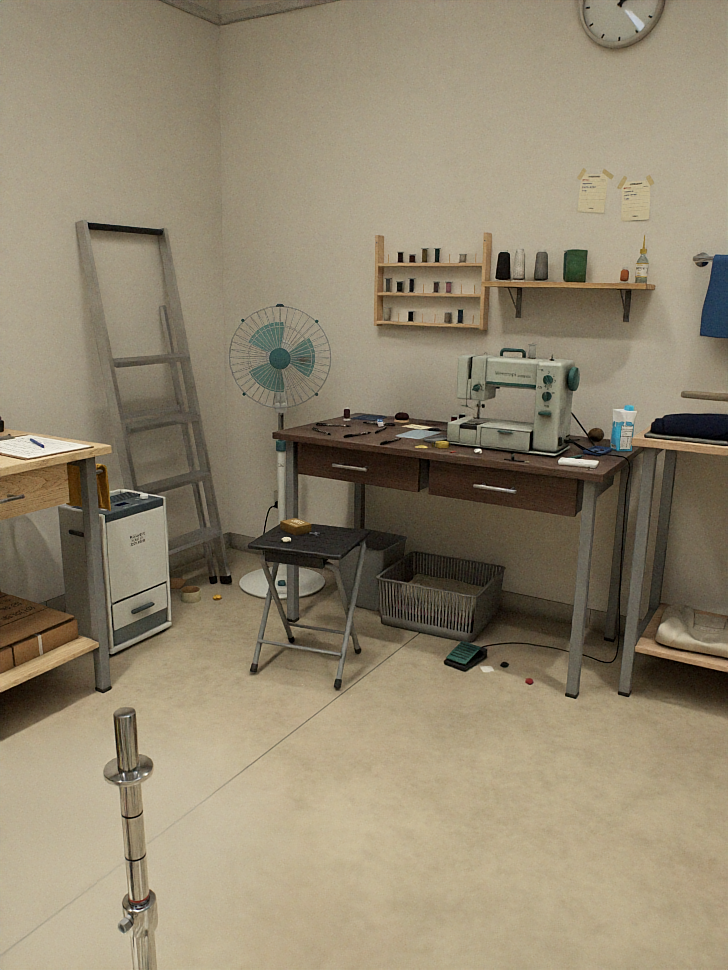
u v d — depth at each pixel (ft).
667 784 6.697
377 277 10.343
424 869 5.669
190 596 10.498
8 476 6.803
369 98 10.077
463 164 9.608
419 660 8.985
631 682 8.207
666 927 5.124
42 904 5.239
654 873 5.630
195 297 11.420
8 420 9.031
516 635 9.682
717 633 8.240
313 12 10.245
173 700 8.000
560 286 8.773
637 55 8.357
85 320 9.785
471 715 7.811
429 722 7.672
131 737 2.404
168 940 4.976
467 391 8.619
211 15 10.788
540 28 8.819
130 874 2.514
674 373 8.815
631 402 9.125
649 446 7.467
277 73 10.706
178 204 10.872
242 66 10.975
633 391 9.089
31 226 8.935
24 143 8.700
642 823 6.187
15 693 8.052
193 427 10.923
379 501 11.194
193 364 11.576
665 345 8.807
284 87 10.692
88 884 5.441
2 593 8.510
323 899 5.364
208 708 7.861
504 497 8.134
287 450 9.476
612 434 8.583
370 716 7.768
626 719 7.754
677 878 5.577
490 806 6.397
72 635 7.963
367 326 10.748
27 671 7.299
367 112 10.130
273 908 5.272
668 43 8.176
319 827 6.113
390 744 7.283
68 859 5.682
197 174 11.105
